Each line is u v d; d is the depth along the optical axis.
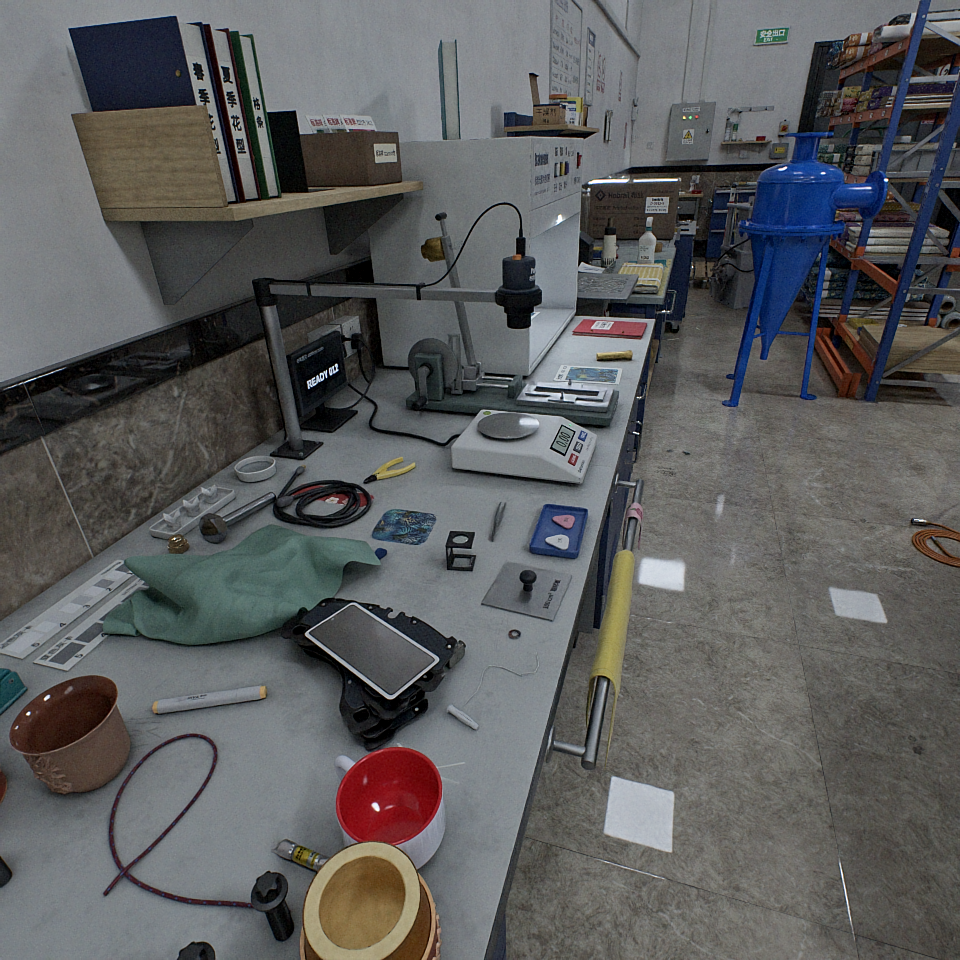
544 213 1.521
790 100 6.952
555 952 1.140
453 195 1.421
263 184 0.958
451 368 1.379
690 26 6.911
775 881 1.237
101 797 0.582
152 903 0.497
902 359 3.356
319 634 0.696
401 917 0.402
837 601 1.977
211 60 0.831
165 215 0.876
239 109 0.886
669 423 3.275
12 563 0.826
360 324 1.648
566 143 1.666
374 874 0.469
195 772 0.602
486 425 1.162
